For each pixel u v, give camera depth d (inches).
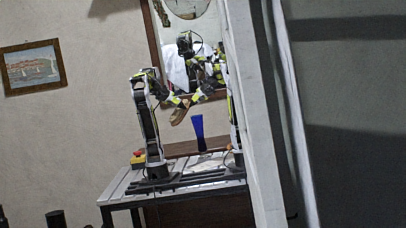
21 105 198.10
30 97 197.61
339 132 103.78
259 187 68.62
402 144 103.44
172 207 186.56
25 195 201.70
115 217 200.94
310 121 103.82
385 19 101.10
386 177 104.27
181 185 157.67
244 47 66.87
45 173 200.42
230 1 66.31
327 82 102.87
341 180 104.76
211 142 189.31
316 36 102.05
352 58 102.16
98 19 193.36
